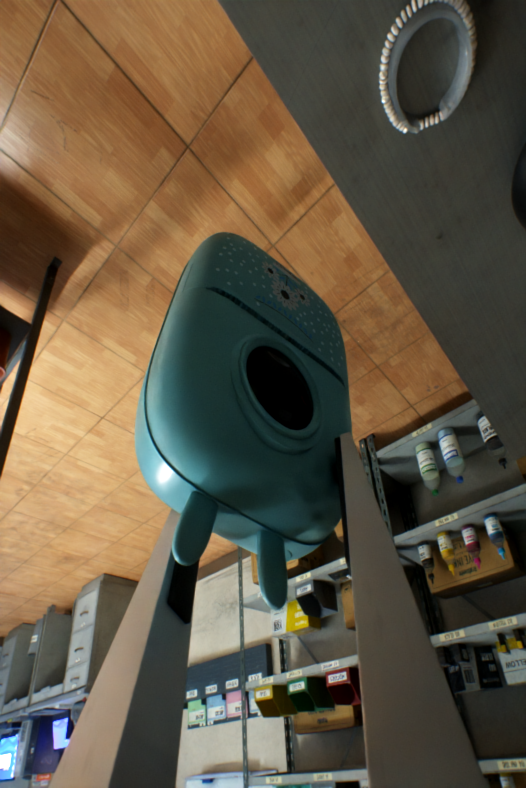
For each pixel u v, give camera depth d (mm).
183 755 3175
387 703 69
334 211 1363
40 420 2034
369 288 1604
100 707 93
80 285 1493
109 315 1601
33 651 4325
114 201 1283
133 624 105
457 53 289
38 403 1942
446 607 2210
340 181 348
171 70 1053
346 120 315
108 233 1358
